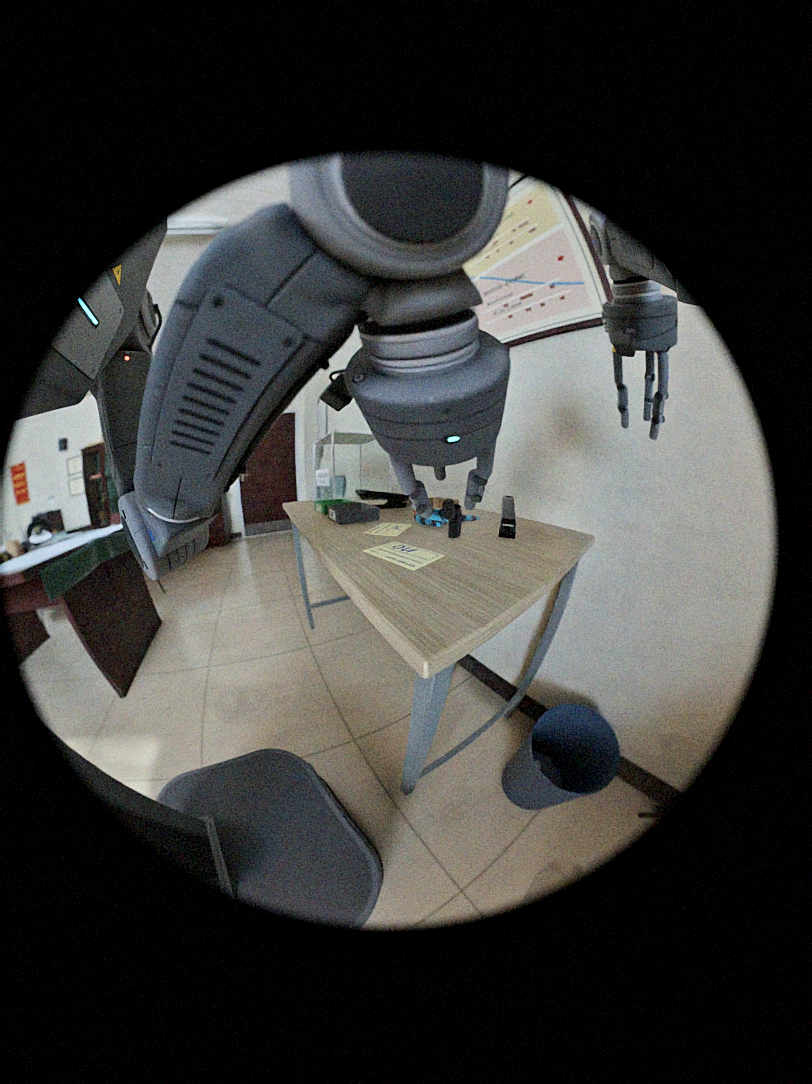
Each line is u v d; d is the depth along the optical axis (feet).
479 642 0.522
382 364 0.303
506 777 1.156
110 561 1.933
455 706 2.348
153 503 0.298
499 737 1.762
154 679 1.936
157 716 1.401
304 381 0.279
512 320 1.356
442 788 1.281
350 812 1.048
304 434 11.026
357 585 0.770
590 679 1.331
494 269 1.150
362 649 3.560
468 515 1.988
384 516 1.995
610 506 1.202
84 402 3.289
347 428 5.582
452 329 0.210
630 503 1.039
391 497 2.403
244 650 3.210
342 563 0.963
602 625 1.300
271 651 3.311
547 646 1.609
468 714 2.190
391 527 1.570
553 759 1.232
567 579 1.442
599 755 0.769
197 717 1.685
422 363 0.268
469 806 1.034
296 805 0.719
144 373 0.358
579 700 1.391
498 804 0.980
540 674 1.878
